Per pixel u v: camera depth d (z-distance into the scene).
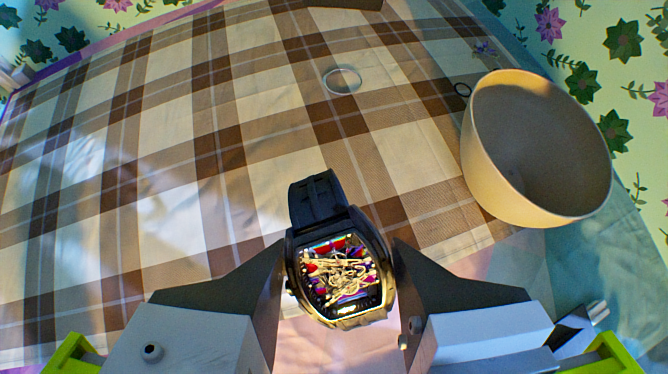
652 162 0.290
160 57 0.461
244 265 0.107
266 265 0.107
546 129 0.308
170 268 0.306
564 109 0.277
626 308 0.269
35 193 0.348
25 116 0.424
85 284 0.293
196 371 0.058
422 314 0.079
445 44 0.461
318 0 0.485
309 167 0.358
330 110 0.394
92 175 0.359
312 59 0.439
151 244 0.318
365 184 0.348
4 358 0.241
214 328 0.070
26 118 0.421
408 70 0.429
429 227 0.326
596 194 0.231
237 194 0.344
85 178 0.357
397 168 0.357
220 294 0.085
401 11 0.503
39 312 0.272
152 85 0.429
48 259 0.304
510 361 0.065
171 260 0.310
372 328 0.283
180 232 0.325
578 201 0.253
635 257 0.297
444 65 0.436
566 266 0.300
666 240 0.285
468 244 0.316
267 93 0.409
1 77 0.429
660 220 0.291
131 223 0.328
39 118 0.418
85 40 0.494
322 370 0.265
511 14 0.471
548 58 0.429
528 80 0.282
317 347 0.275
